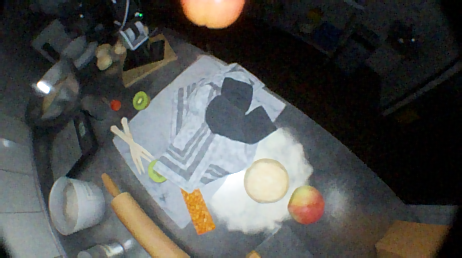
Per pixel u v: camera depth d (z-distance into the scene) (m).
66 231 0.194
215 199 0.305
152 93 0.428
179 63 0.472
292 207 0.245
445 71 0.394
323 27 1.559
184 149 0.329
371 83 1.485
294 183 0.308
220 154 0.320
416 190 0.861
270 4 1.813
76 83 0.385
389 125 1.228
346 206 0.271
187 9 0.135
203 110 0.348
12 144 0.213
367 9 1.026
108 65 0.487
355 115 1.310
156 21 2.218
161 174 0.282
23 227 0.125
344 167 0.310
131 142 0.351
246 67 1.609
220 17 0.139
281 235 0.260
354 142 1.194
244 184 0.297
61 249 0.175
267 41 1.797
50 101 0.344
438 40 0.446
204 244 0.265
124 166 0.340
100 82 0.473
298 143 0.345
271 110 0.383
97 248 0.199
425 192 0.813
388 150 1.114
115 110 0.383
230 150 0.308
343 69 1.499
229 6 0.129
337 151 0.328
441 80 0.456
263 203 0.296
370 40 0.990
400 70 1.026
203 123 0.359
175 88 0.428
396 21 0.828
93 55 0.628
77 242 0.228
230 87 0.389
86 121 0.375
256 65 1.617
